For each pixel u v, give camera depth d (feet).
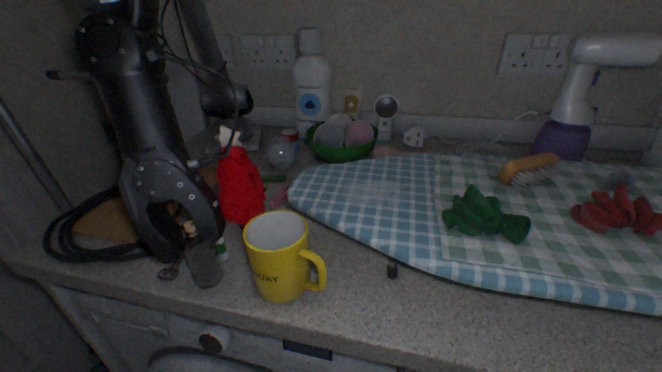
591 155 2.336
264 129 2.996
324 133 2.167
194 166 1.201
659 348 1.089
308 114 2.611
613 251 1.097
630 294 0.945
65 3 2.979
